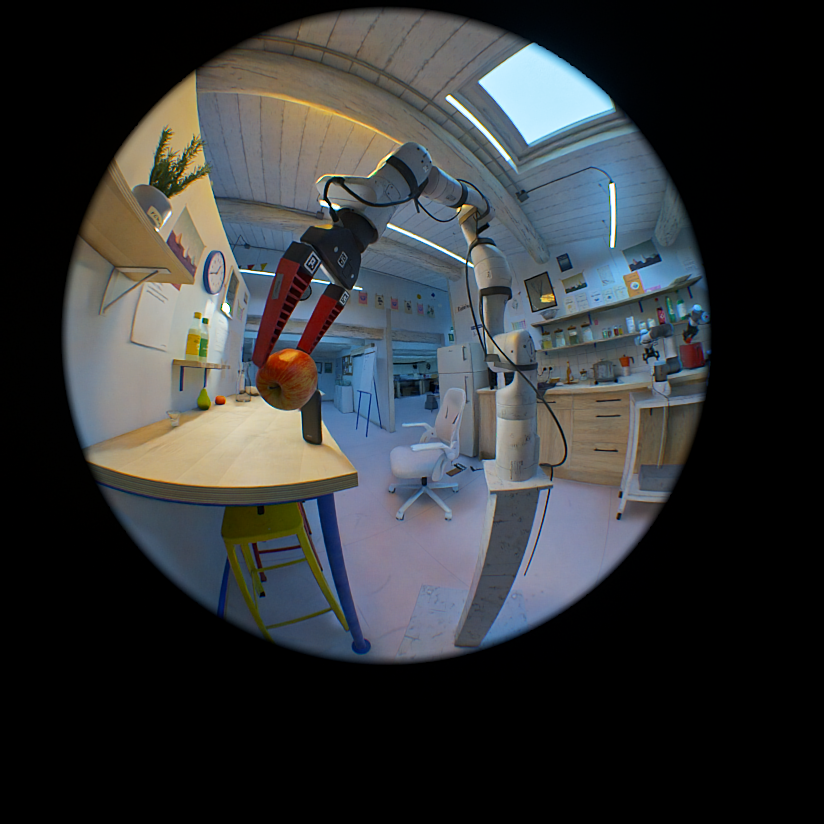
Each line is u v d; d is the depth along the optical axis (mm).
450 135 664
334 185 165
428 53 242
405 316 3815
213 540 346
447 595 345
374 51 248
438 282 3882
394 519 994
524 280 1922
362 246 224
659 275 538
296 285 180
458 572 476
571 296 1310
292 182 1164
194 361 479
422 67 319
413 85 424
